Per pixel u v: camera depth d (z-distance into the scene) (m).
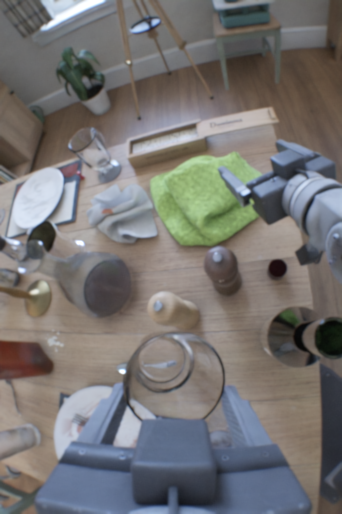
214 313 0.465
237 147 0.566
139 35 1.603
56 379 0.512
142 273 0.533
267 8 1.057
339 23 1.200
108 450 0.105
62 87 2.004
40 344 0.552
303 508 0.063
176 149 0.577
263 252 0.474
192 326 0.455
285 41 1.583
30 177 0.724
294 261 0.451
